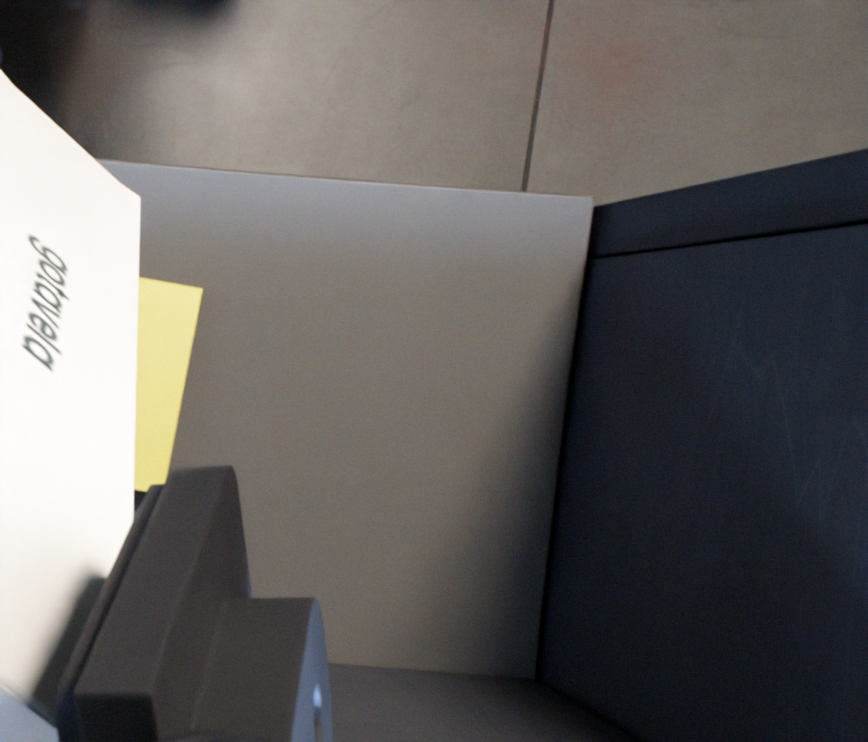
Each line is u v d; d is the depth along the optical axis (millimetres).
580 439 504
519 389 508
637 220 482
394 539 510
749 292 412
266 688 98
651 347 462
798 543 381
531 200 502
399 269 501
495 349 506
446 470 509
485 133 1142
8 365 145
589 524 493
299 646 103
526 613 516
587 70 1142
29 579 118
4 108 209
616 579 472
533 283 505
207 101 1125
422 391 506
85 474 140
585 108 1145
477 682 499
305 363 502
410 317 503
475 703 467
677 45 1145
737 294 417
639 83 1146
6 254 167
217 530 110
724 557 413
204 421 502
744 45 1148
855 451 362
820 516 373
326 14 1125
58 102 1117
